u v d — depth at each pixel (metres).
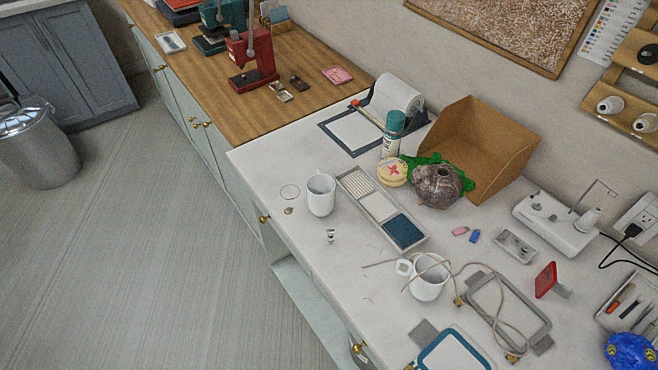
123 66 3.081
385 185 1.127
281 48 1.729
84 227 2.129
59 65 2.322
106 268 1.952
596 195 0.988
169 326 1.746
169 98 2.412
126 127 2.722
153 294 1.853
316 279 1.036
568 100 0.934
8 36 2.093
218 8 1.606
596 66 0.846
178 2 1.861
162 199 2.262
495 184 1.038
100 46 2.390
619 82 0.823
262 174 1.167
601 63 0.834
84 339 1.710
